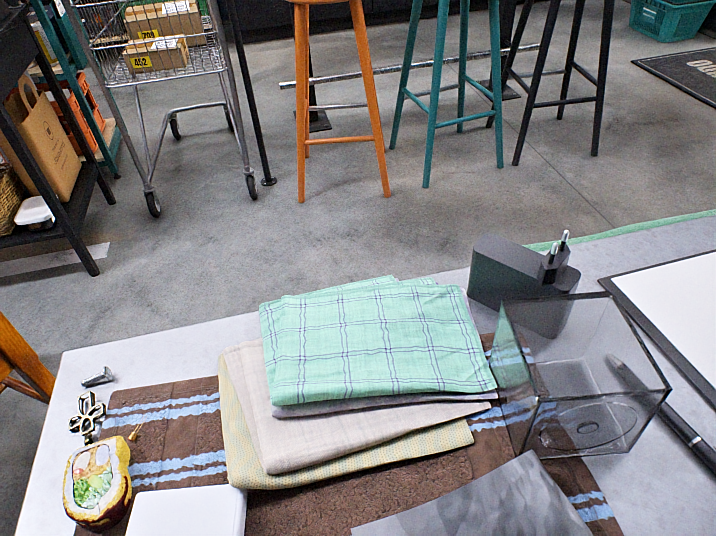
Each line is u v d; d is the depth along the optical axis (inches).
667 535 11.56
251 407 14.24
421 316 16.35
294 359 14.88
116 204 79.89
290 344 15.43
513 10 90.87
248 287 63.72
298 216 74.36
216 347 16.56
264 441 13.14
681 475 12.54
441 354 14.98
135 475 13.26
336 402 13.71
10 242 61.03
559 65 109.64
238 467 12.44
